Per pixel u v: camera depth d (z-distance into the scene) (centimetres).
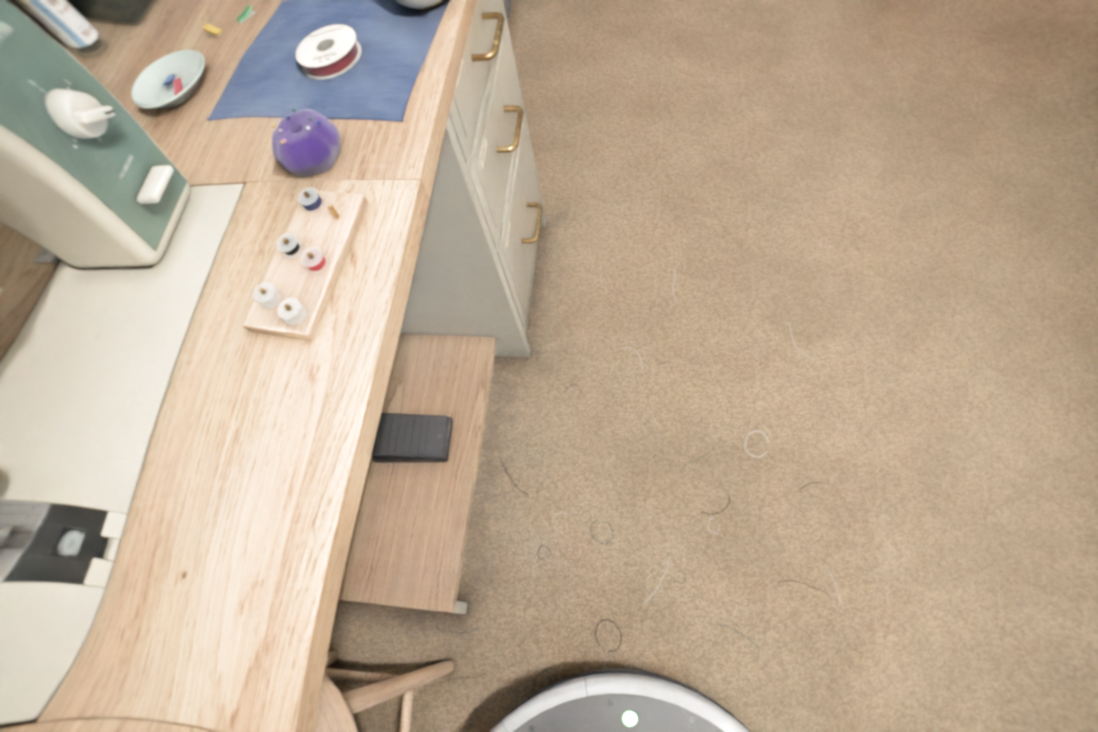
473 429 114.2
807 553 107.2
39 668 40.3
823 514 109.8
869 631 100.3
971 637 97.1
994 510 105.7
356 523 109.0
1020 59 152.8
